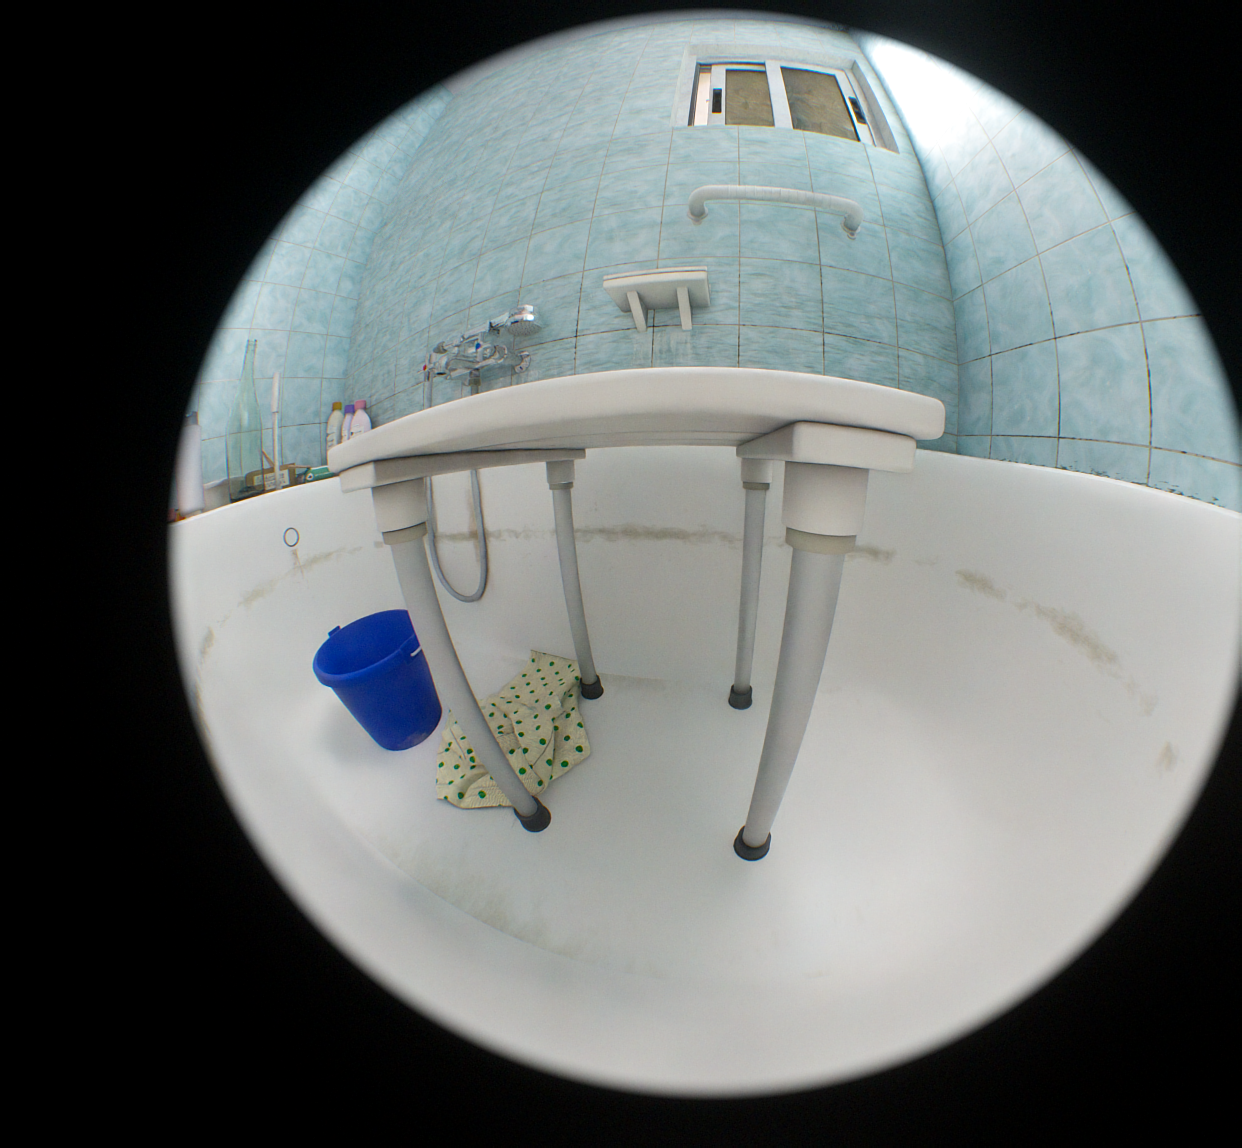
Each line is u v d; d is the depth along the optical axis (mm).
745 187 291
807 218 359
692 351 467
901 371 451
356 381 460
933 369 441
